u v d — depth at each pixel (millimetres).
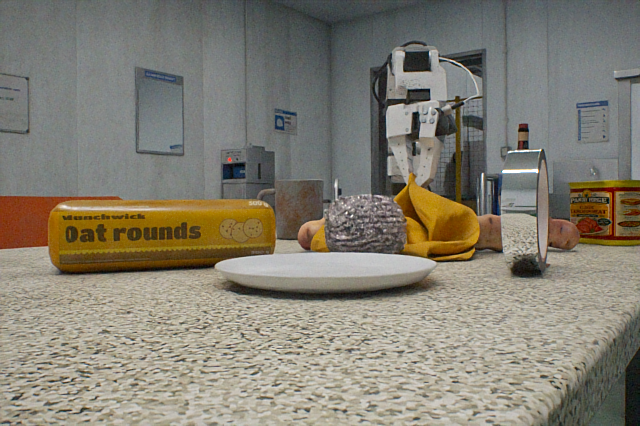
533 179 419
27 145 3651
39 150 3715
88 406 162
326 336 246
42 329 264
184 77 4691
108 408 161
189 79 4734
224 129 5057
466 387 176
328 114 6331
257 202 532
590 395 208
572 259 556
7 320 285
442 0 5548
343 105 6270
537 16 5011
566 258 567
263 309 310
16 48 3591
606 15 4676
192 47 4759
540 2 4993
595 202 734
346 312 300
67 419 152
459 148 6951
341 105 6286
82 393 173
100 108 4073
